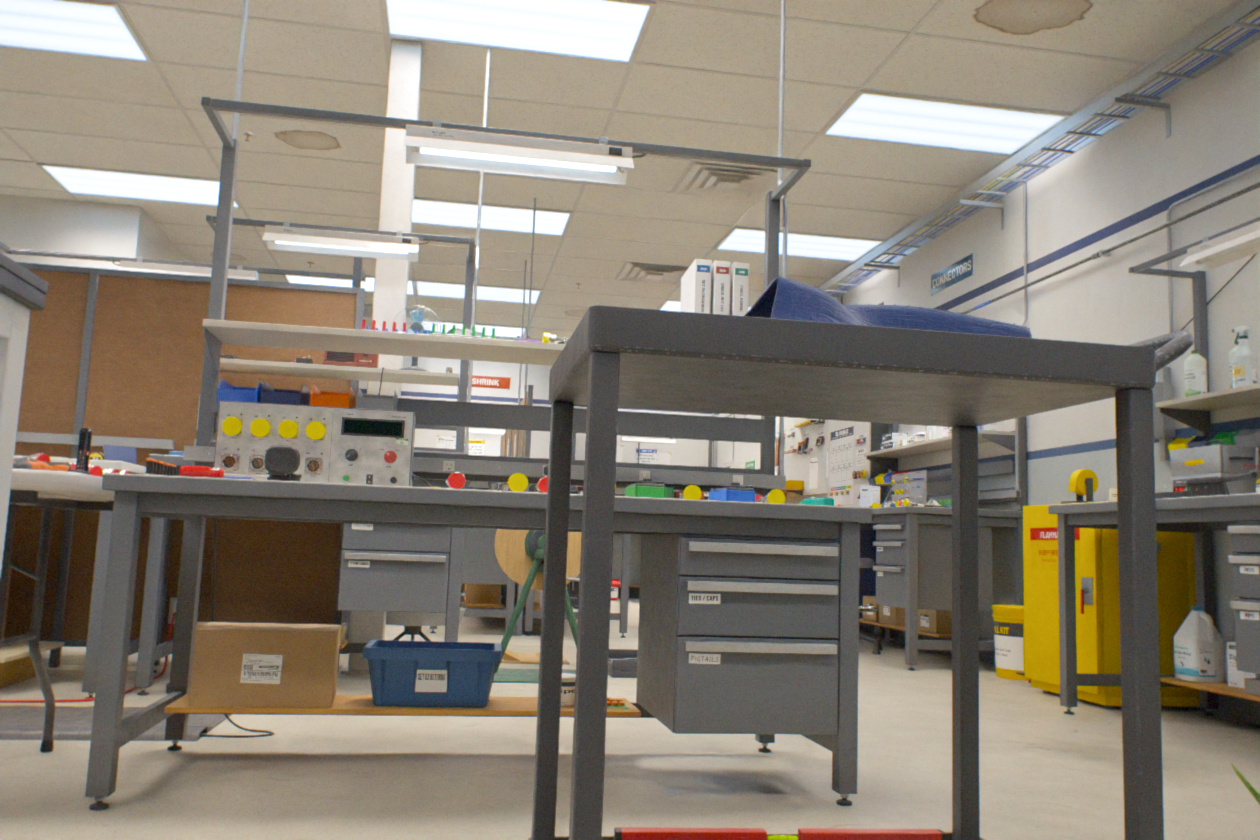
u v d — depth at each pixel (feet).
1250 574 10.973
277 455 8.245
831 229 25.760
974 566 5.102
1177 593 14.959
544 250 28.544
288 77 18.316
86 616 15.111
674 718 8.320
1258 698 12.435
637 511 8.318
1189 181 15.671
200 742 10.042
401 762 9.481
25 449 15.230
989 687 16.670
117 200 25.563
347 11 15.935
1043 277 19.144
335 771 9.021
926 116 18.887
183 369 15.744
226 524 15.592
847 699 8.537
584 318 3.694
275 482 7.862
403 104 16.618
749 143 20.515
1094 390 3.987
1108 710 14.552
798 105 18.688
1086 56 16.460
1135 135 17.002
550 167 10.087
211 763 9.153
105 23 16.542
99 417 15.458
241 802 7.871
